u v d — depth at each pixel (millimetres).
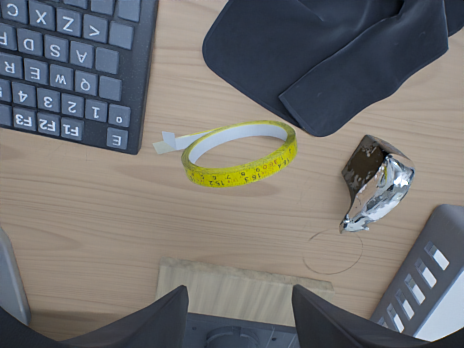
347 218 276
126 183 310
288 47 248
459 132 287
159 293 358
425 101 273
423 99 272
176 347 118
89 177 307
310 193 317
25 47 234
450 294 365
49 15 225
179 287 132
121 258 357
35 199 319
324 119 274
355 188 273
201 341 384
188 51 253
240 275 352
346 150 295
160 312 97
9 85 246
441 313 381
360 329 78
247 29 238
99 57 238
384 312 376
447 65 259
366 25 242
